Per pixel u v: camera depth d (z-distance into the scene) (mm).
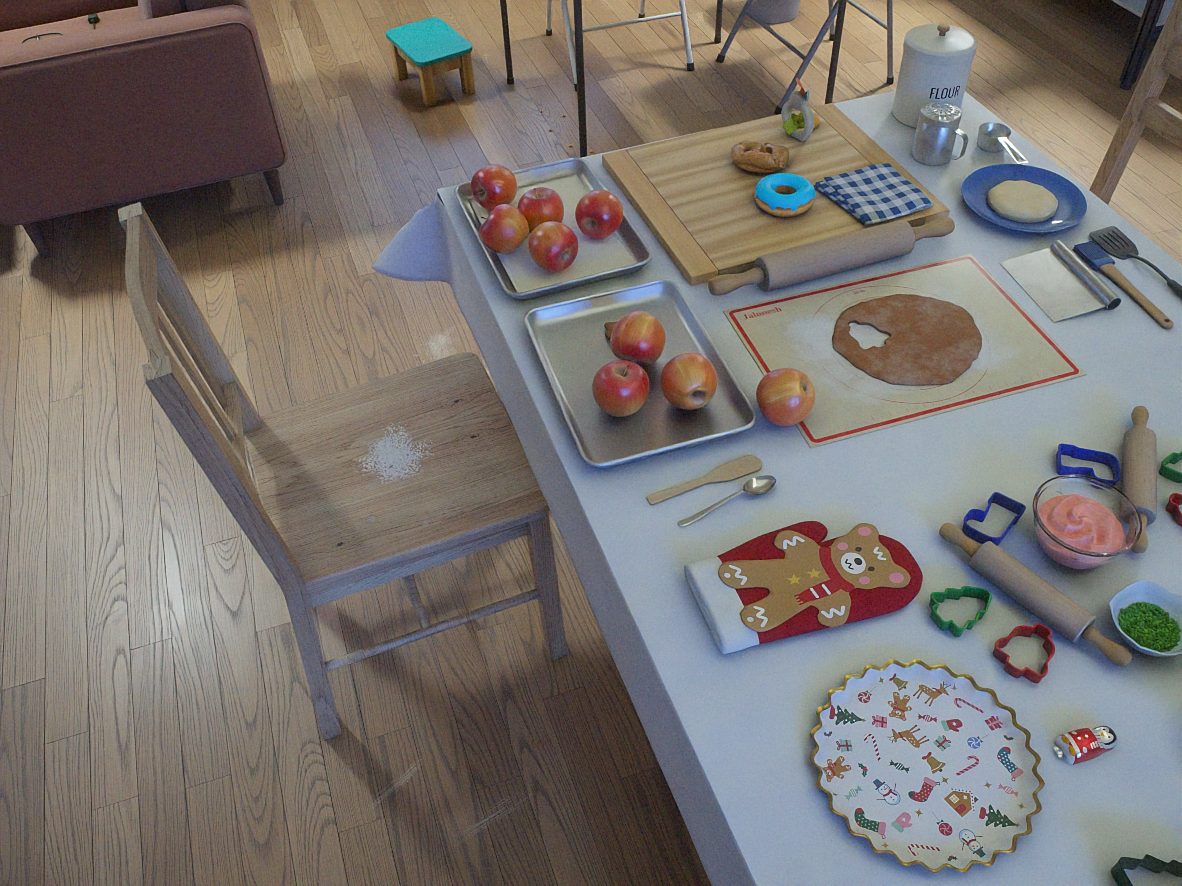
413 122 3428
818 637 1132
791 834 982
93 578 2167
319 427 1812
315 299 2792
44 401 2550
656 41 3776
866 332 1475
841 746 1042
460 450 1762
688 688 1094
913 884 945
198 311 1621
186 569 2176
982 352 1438
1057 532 1159
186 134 2812
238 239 2999
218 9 2691
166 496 2319
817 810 998
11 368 2641
